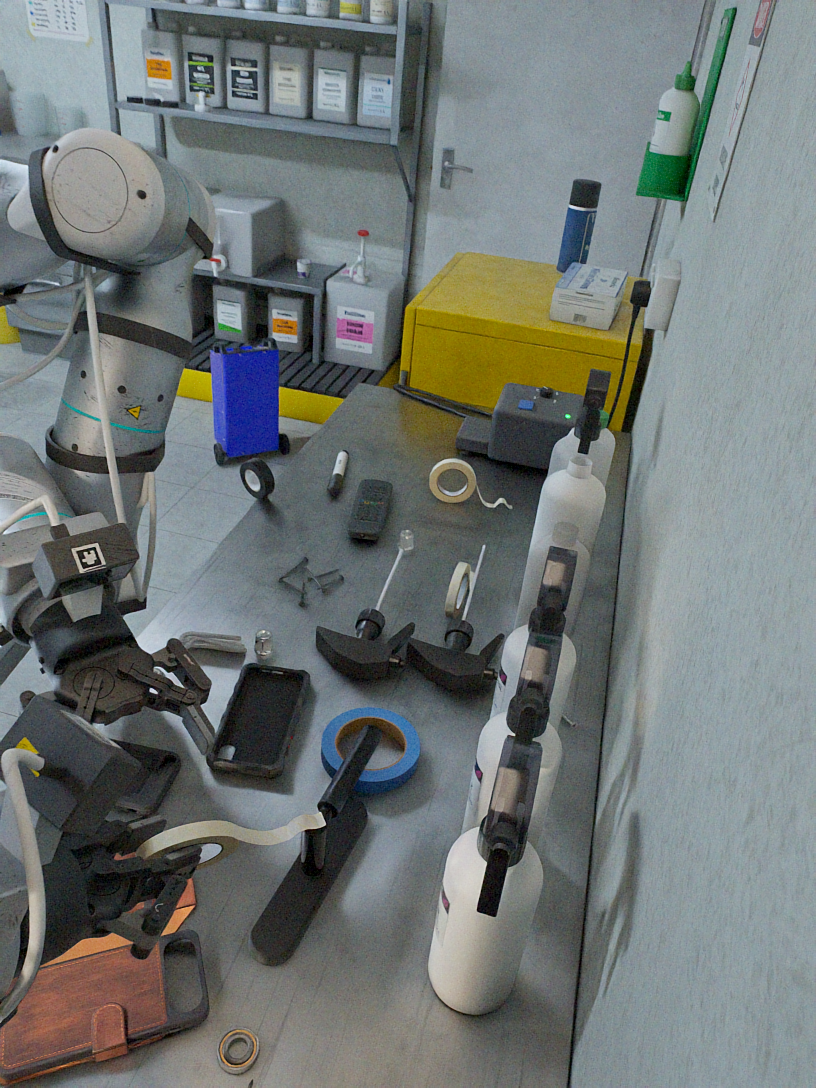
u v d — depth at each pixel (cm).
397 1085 61.2
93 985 64.0
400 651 101.9
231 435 316.3
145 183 67.2
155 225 70.0
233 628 102.9
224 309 381.5
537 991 68.0
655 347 150.7
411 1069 62.2
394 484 136.6
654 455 106.8
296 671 95.4
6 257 72.1
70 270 360.9
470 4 305.7
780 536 37.9
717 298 78.9
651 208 327.7
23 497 72.4
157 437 83.4
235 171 377.4
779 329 48.0
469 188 339.4
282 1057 62.2
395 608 109.0
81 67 371.4
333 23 301.3
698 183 135.3
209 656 98.3
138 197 67.5
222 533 282.6
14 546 66.7
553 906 74.5
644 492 109.2
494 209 341.5
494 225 344.8
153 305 78.1
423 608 109.5
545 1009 66.8
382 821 80.7
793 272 47.7
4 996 42.3
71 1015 62.1
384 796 83.2
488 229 346.2
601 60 305.5
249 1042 62.2
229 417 311.9
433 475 130.6
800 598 32.9
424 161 353.7
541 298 174.8
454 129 329.1
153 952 66.6
